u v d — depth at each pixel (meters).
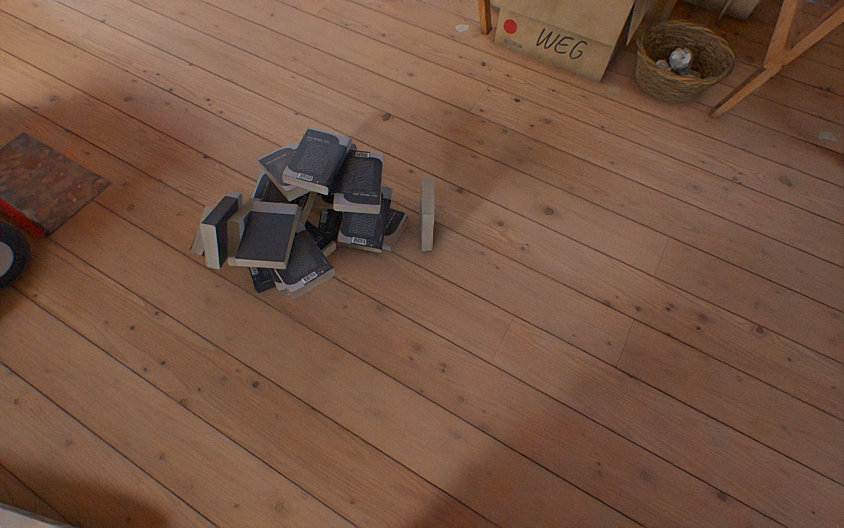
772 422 1.004
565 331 1.098
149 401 1.003
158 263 1.169
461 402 1.013
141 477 0.929
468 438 0.977
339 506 0.910
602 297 1.144
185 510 0.902
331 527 0.893
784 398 1.030
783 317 1.126
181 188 1.286
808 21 1.715
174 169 1.318
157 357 1.050
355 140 1.386
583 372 1.051
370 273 1.165
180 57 1.555
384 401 1.011
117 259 1.173
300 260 1.037
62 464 0.938
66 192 1.266
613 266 1.188
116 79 1.497
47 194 1.262
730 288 1.163
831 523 0.911
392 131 1.406
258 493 0.919
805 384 1.046
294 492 0.921
